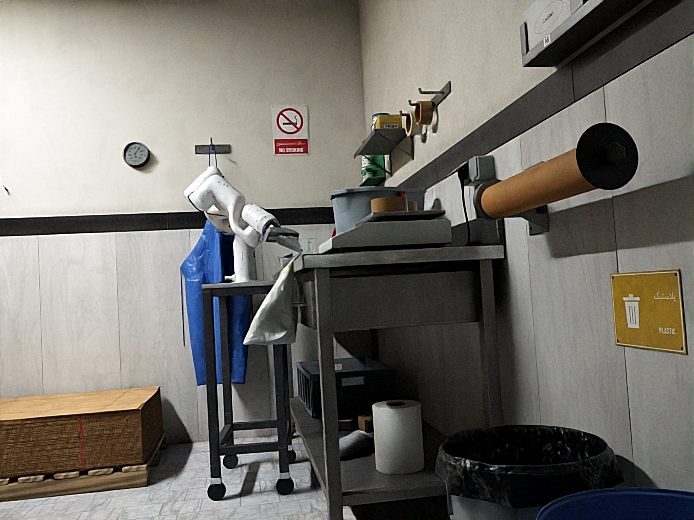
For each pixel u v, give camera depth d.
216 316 3.297
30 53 3.394
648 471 1.211
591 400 1.400
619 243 1.267
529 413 1.714
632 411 1.252
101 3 3.473
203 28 3.560
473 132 2.014
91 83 3.439
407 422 1.901
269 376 3.508
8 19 3.385
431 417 2.643
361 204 2.250
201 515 2.261
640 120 1.182
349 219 2.273
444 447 1.303
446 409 2.436
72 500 2.524
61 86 3.411
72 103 3.416
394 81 2.978
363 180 3.411
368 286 1.815
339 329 1.794
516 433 1.438
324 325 1.740
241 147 3.557
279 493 2.431
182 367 3.431
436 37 2.337
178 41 3.532
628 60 1.208
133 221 3.432
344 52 3.693
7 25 3.382
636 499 1.008
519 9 1.656
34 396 3.230
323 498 2.369
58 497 2.575
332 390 1.734
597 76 1.313
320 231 3.605
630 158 1.086
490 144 1.884
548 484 1.111
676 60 1.078
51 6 3.427
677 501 0.985
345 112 3.672
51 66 3.408
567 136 1.446
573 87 1.410
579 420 1.455
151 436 2.947
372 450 2.151
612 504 1.011
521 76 1.664
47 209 3.362
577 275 1.433
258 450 2.429
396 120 2.701
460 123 2.132
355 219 2.260
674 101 1.088
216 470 2.413
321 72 3.662
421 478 1.838
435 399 2.573
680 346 1.100
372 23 3.378
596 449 1.295
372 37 3.395
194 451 3.220
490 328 1.822
